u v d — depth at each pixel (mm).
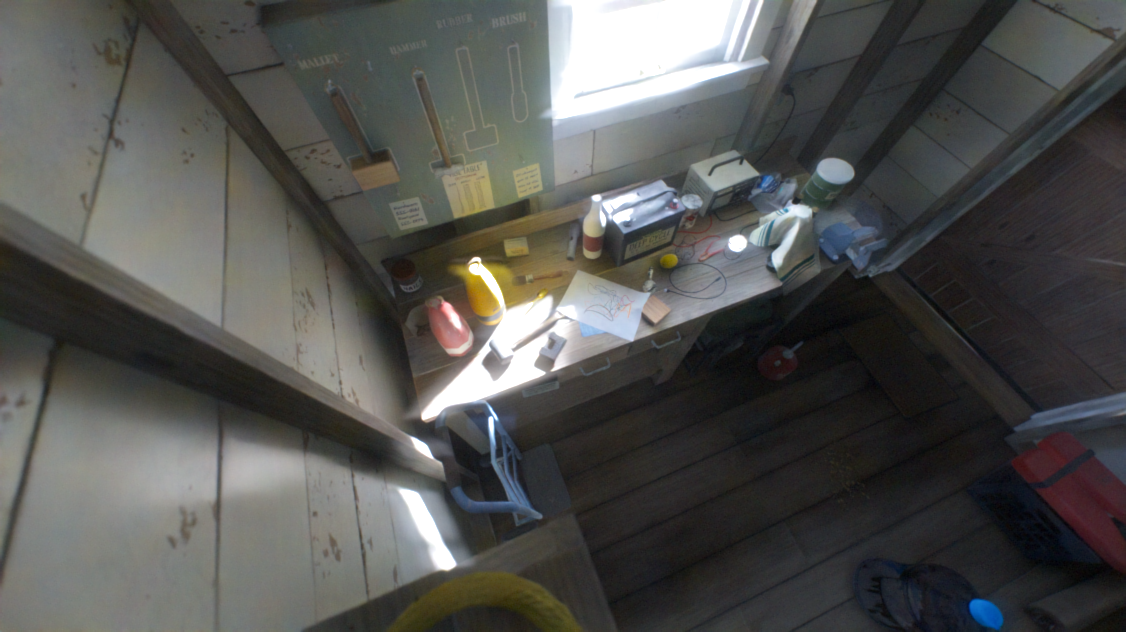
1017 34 1556
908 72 1774
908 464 1959
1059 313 1848
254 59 887
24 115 447
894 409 2091
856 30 1463
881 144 2127
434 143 1109
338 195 1242
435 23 873
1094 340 1768
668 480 1945
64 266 343
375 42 861
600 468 1978
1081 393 1853
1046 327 1906
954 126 1839
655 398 2145
